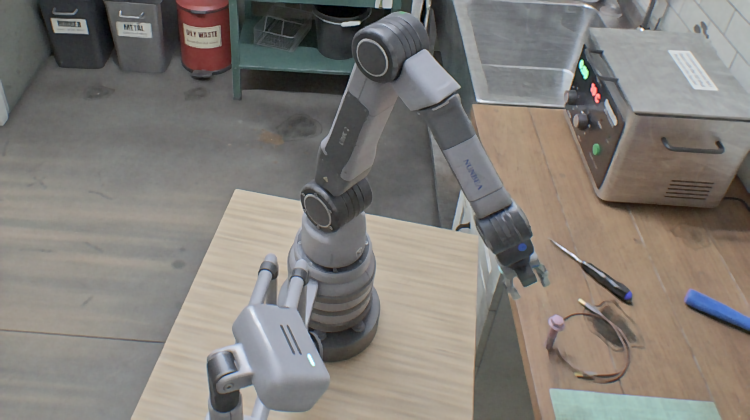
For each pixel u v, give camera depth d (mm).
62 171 2816
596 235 1425
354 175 1060
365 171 1086
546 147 1655
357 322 1257
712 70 1466
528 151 1641
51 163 2855
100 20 3319
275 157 2915
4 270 2398
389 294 1398
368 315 1304
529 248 902
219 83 3353
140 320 2243
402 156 2938
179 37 3698
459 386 1237
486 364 1693
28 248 2481
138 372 2093
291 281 889
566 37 2331
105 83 3333
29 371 2088
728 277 1343
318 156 1083
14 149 2922
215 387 597
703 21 1765
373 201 2713
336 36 3087
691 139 1371
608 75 1473
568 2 2270
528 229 862
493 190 865
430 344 1306
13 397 2019
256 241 1507
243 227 1539
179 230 2567
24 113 3127
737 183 1565
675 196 1464
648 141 1383
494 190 865
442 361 1277
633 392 1141
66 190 2727
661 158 1406
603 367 1177
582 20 2285
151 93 3274
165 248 2494
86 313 2261
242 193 1628
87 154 2906
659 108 1349
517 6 2281
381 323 1342
